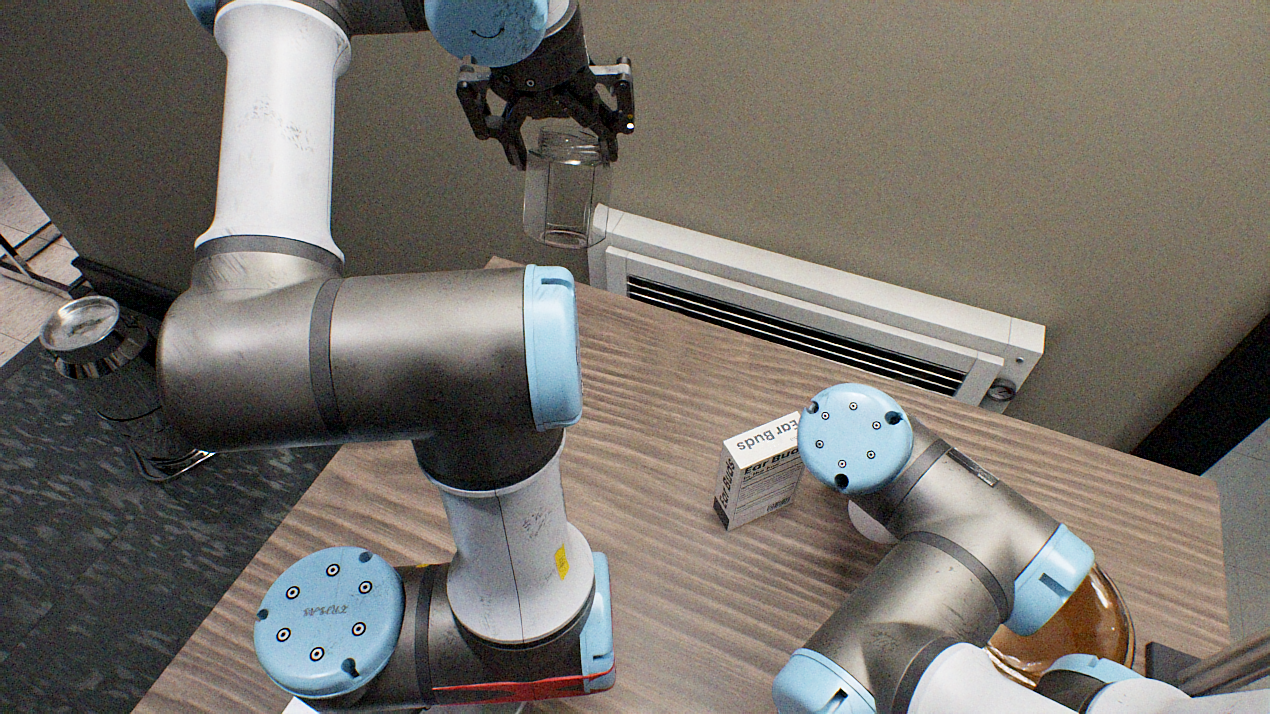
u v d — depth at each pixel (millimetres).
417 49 926
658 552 695
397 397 298
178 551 1507
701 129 848
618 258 976
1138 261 757
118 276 1815
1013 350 848
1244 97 613
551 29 494
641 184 946
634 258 967
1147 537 703
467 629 428
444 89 958
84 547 1512
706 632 647
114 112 1305
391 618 442
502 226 1116
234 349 292
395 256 1290
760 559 690
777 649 638
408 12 374
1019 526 380
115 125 1335
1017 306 856
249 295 304
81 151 1455
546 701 612
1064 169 717
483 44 377
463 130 999
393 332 295
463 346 296
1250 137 633
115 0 1082
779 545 699
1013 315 868
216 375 291
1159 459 919
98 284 1898
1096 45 628
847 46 713
